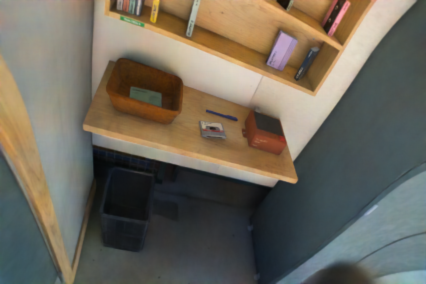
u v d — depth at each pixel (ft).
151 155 4.004
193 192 5.345
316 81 2.852
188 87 3.145
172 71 3.019
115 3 2.240
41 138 1.743
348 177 3.054
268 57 2.735
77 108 2.590
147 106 2.311
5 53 1.269
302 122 3.723
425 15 2.499
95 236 3.998
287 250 4.020
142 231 3.662
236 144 2.873
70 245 3.127
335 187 3.250
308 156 3.928
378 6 2.590
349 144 3.131
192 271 4.351
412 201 2.584
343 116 3.319
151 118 2.485
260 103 3.433
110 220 3.443
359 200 2.811
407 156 2.323
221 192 5.658
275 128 3.018
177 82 2.776
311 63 2.848
